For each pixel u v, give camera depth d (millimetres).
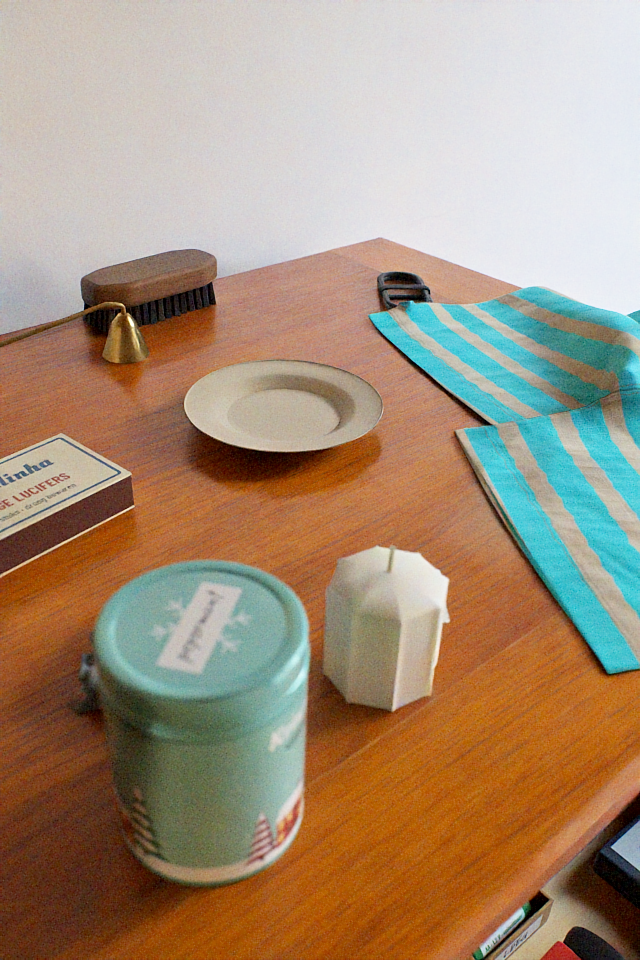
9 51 646
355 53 857
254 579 298
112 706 266
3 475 467
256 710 260
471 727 360
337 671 370
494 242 1131
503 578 443
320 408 576
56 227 731
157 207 786
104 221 758
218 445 544
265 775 278
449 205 1044
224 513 483
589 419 566
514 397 604
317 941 282
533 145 1100
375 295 764
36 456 484
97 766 338
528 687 380
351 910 292
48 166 704
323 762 343
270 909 291
